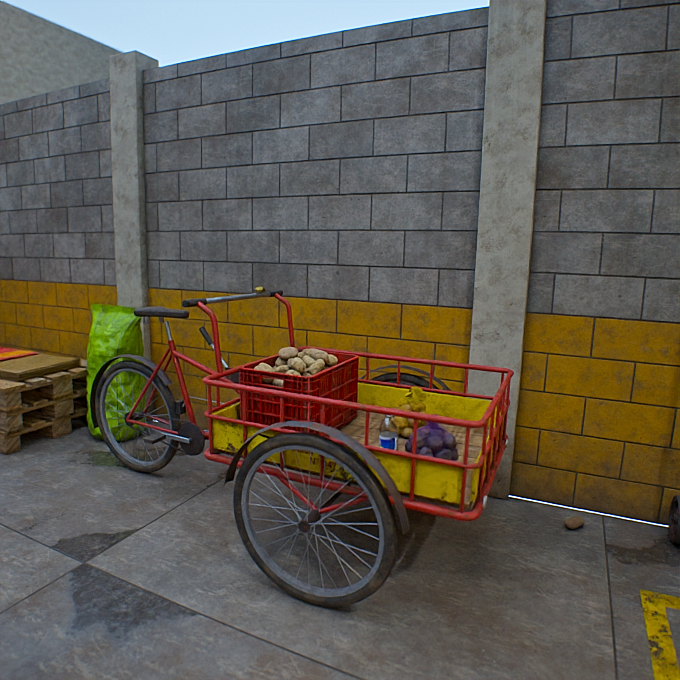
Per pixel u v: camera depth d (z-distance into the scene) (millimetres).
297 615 1716
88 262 3764
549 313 2425
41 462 2887
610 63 2145
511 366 2480
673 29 2020
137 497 2521
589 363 2376
